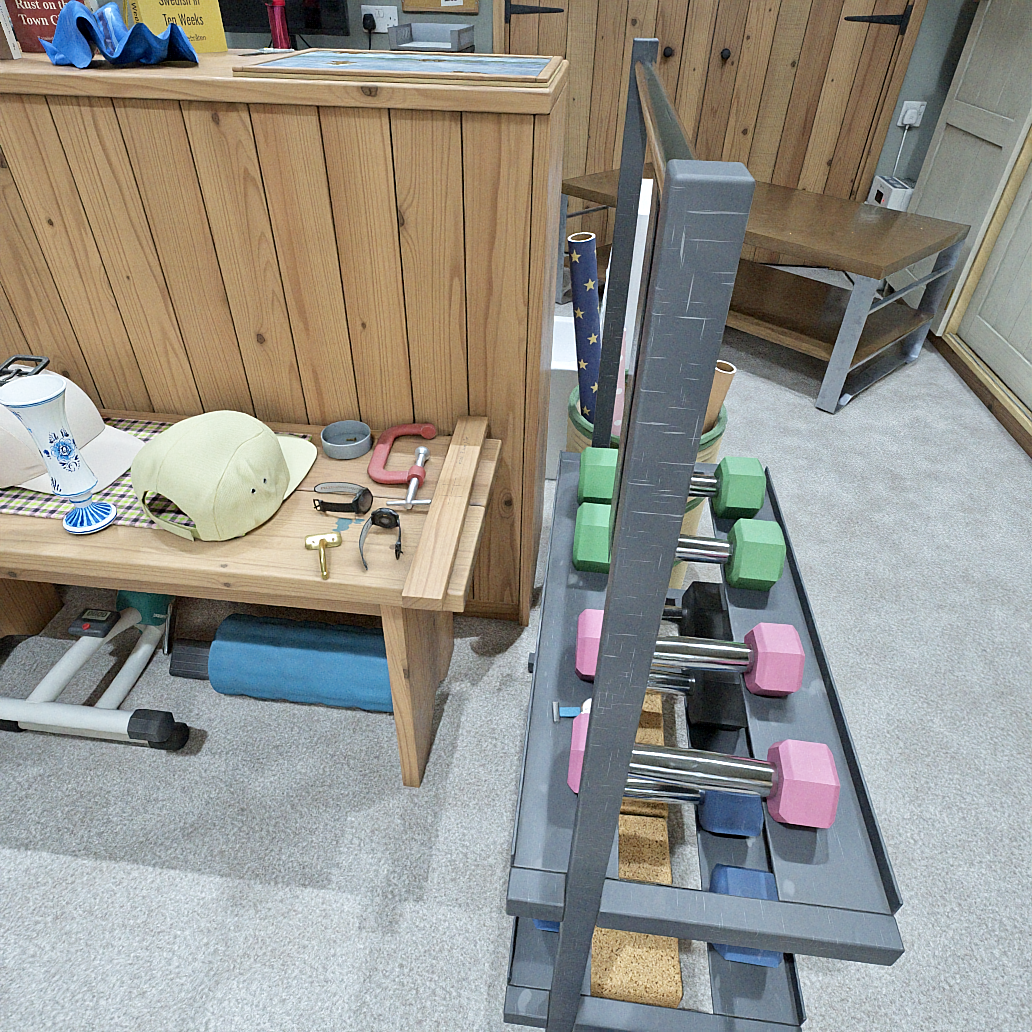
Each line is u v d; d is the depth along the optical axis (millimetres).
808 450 1905
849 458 1877
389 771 1113
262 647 1142
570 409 1230
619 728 369
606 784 404
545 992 682
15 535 851
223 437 833
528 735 607
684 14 2616
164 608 1265
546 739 621
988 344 2142
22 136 904
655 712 1123
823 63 2659
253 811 1056
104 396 1144
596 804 418
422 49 2433
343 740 1157
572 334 1772
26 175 935
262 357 1065
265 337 1043
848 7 2547
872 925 503
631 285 1416
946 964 909
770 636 641
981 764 1144
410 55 991
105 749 1135
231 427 851
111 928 924
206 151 889
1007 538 1616
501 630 1358
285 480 911
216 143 882
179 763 1118
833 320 2224
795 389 2190
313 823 1043
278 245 954
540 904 512
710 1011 862
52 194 947
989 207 2108
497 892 969
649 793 797
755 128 2817
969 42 2310
